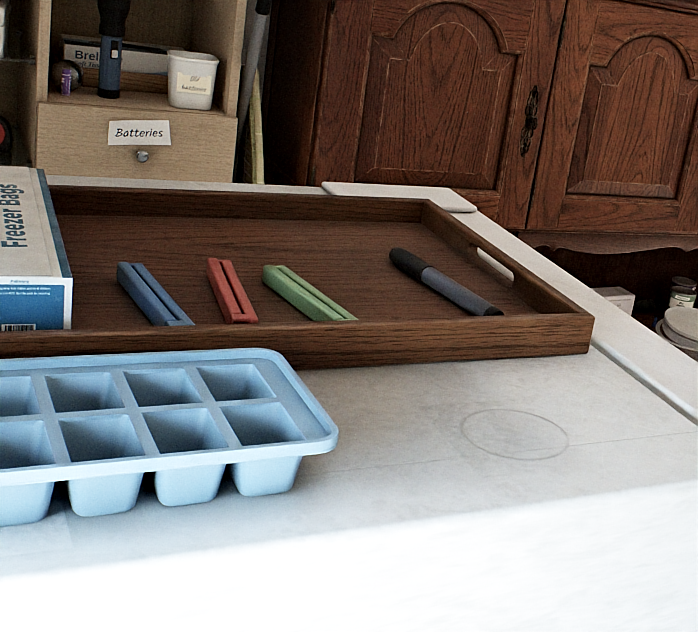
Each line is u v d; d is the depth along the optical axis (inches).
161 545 16.97
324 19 78.76
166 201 31.59
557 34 89.21
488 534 20.24
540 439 23.57
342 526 18.63
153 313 24.03
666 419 26.04
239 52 76.48
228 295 25.54
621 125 96.49
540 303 30.42
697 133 101.67
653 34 94.79
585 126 94.68
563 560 21.65
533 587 21.46
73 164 72.26
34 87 70.87
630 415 25.82
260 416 19.93
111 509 17.32
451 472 21.29
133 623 16.71
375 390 24.19
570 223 97.34
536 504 20.82
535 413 24.81
